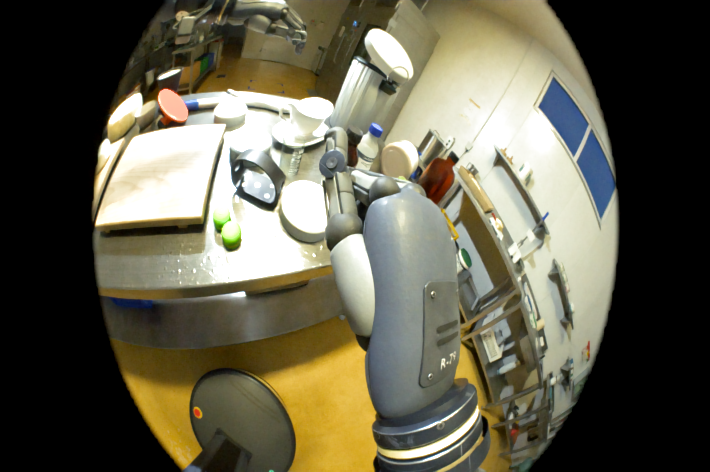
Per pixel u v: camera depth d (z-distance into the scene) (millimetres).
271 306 747
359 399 852
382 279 67
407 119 2706
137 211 101
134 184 102
